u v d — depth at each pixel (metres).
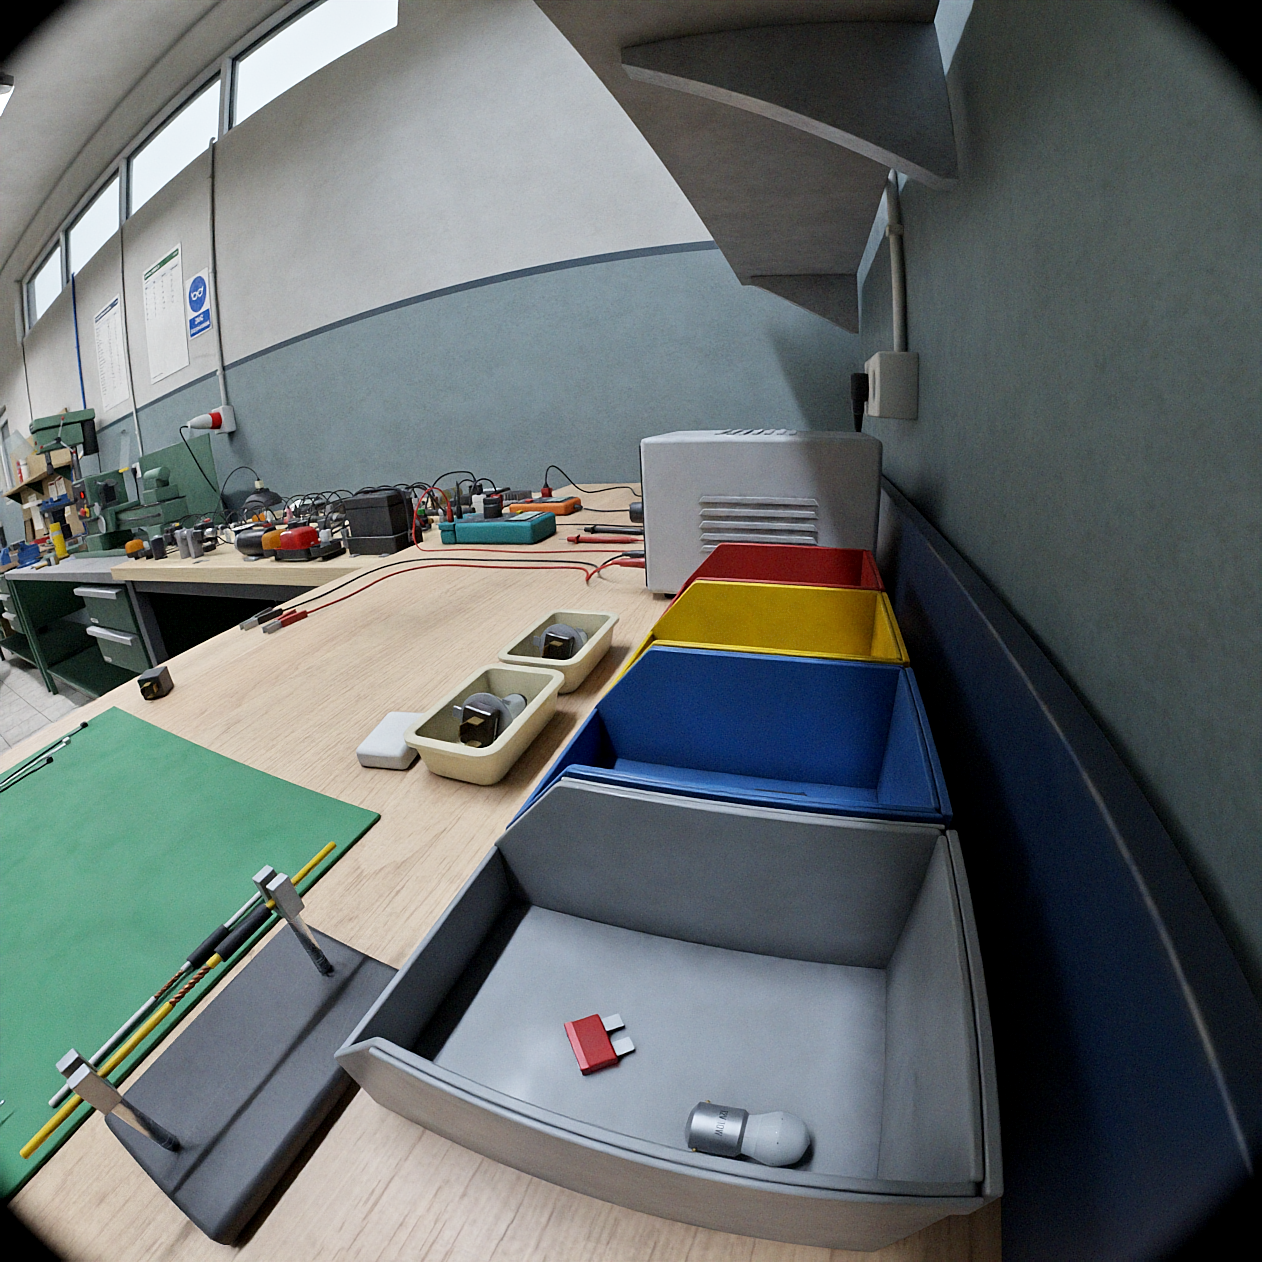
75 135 1.449
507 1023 0.163
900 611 0.452
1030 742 0.161
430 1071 0.089
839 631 0.354
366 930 0.204
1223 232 0.070
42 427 1.892
